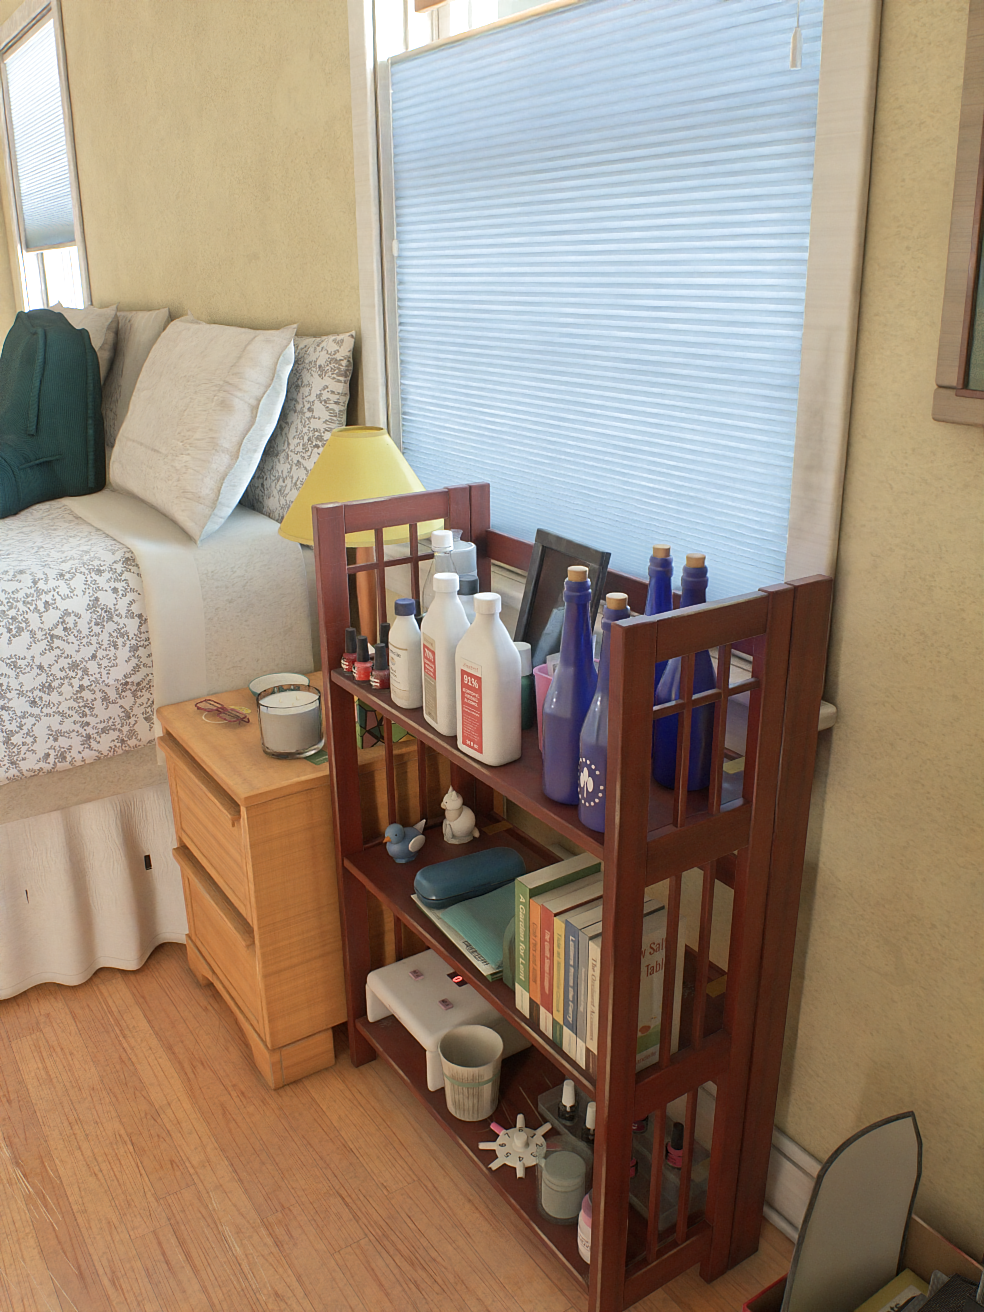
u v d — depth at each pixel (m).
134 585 1.880
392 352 1.987
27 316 2.619
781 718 1.145
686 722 1.070
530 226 1.589
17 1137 1.667
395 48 1.825
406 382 1.991
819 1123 1.421
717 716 1.101
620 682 1.000
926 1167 1.277
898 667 1.176
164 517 2.171
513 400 1.726
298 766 1.673
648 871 1.097
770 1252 1.456
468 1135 1.537
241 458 1.984
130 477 2.193
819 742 1.294
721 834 1.147
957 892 1.167
